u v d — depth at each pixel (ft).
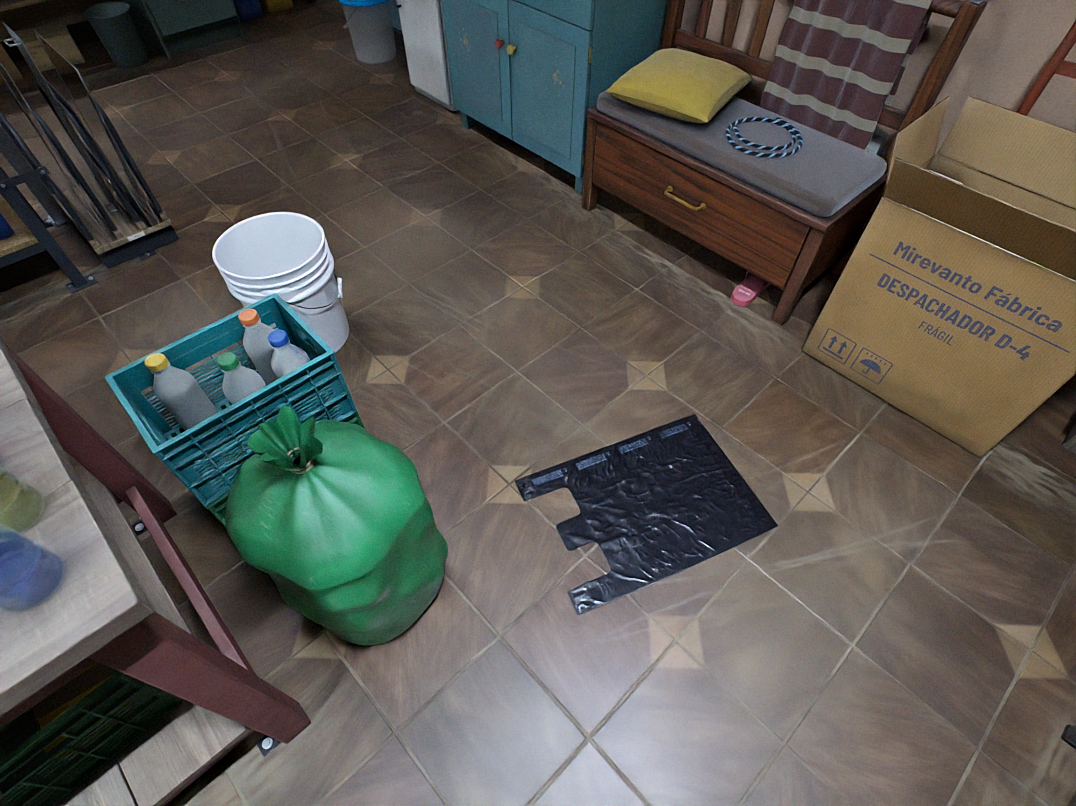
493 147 8.776
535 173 8.353
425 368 6.088
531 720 4.102
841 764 3.955
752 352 6.263
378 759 3.951
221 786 3.851
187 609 4.552
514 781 3.881
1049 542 4.954
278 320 4.767
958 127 4.970
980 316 4.748
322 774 3.896
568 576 4.740
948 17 5.274
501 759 3.957
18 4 9.364
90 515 2.293
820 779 3.909
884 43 5.363
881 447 5.533
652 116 6.328
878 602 4.630
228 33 11.001
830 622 4.532
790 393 5.922
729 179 5.925
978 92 5.414
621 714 4.130
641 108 6.426
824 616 4.559
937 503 5.173
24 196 7.908
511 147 8.779
